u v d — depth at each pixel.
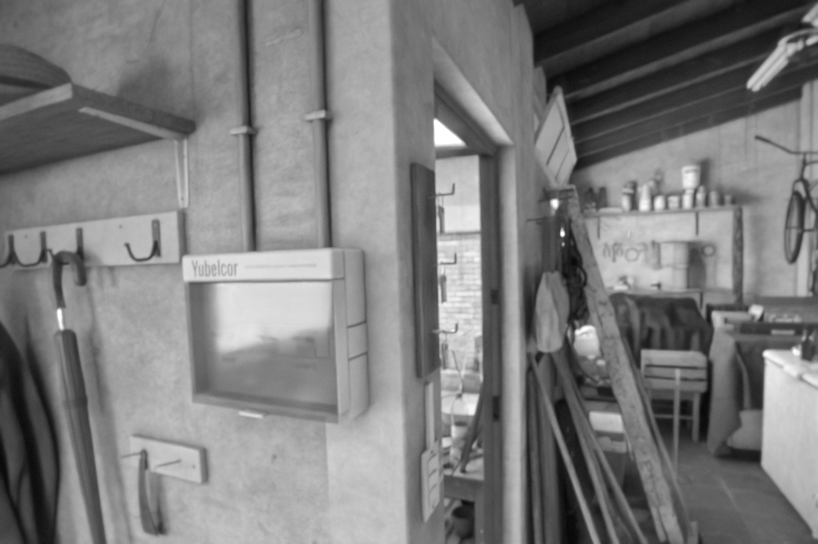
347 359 0.661
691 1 1.927
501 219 1.759
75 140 0.848
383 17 0.668
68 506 1.101
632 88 3.094
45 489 1.105
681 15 2.321
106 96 0.681
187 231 0.860
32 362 1.116
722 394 3.341
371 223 0.701
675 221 4.673
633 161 4.788
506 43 1.530
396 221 0.686
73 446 0.948
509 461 1.816
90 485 0.955
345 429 0.749
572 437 3.737
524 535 1.906
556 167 3.146
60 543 1.130
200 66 0.819
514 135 1.662
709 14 2.377
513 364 1.782
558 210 2.307
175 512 0.937
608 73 2.607
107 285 0.970
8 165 1.017
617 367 2.436
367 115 0.690
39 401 1.062
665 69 3.005
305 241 0.753
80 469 0.949
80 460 0.949
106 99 0.682
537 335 1.849
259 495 0.837
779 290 4.353
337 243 0.728
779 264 4.337
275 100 0.757
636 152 4.770
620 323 4.209
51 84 0.746
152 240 0.870
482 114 1.340
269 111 0.763
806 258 4.089
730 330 3.792
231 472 0.862
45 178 1.037
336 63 0.705
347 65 0.698
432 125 0.827
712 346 3.773
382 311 0.705
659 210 4.500
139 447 0.940
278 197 0.768
